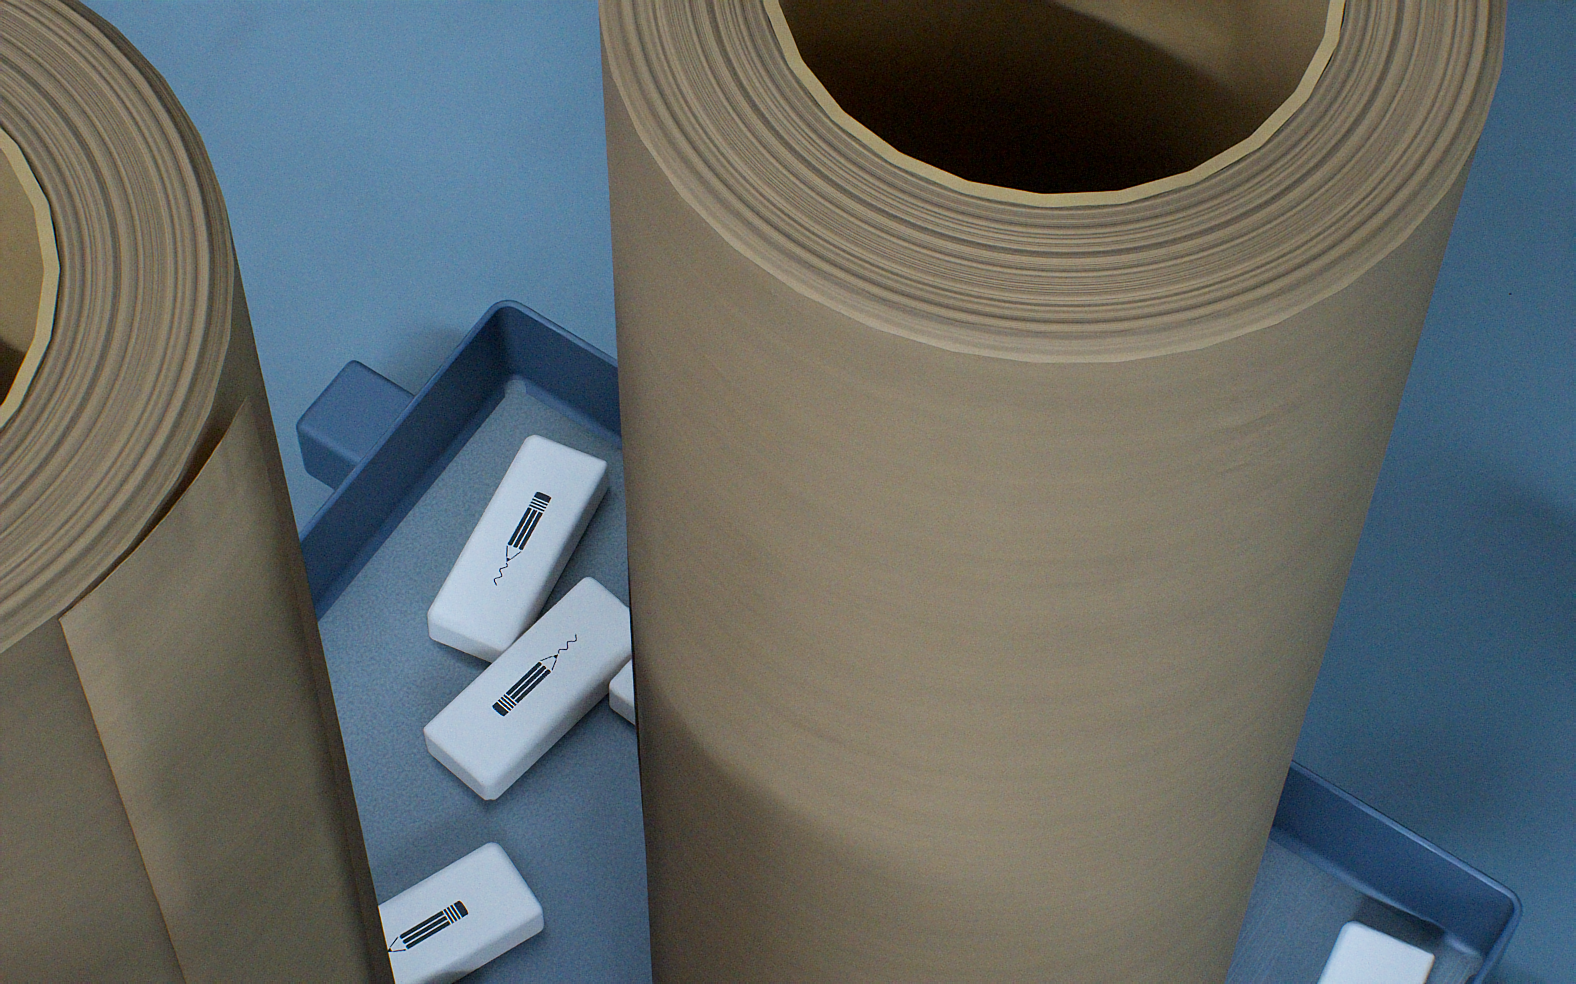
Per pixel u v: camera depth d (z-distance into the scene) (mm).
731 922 687
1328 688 1126
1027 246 483
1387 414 549
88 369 472
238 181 1210
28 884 507
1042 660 552
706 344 515
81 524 461
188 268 480
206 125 1220
